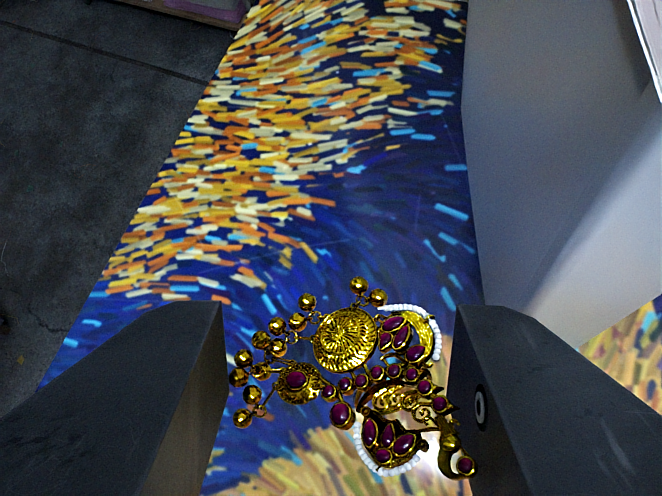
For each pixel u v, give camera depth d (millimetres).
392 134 333
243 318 317
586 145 98
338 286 311
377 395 112
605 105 87
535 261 153
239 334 314
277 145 348
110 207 1472
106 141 1545
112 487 72
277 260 323
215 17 1500
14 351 1396
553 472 74
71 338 336
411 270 305
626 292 152
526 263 166
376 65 351
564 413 85
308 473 283
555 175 121
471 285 295
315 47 365
